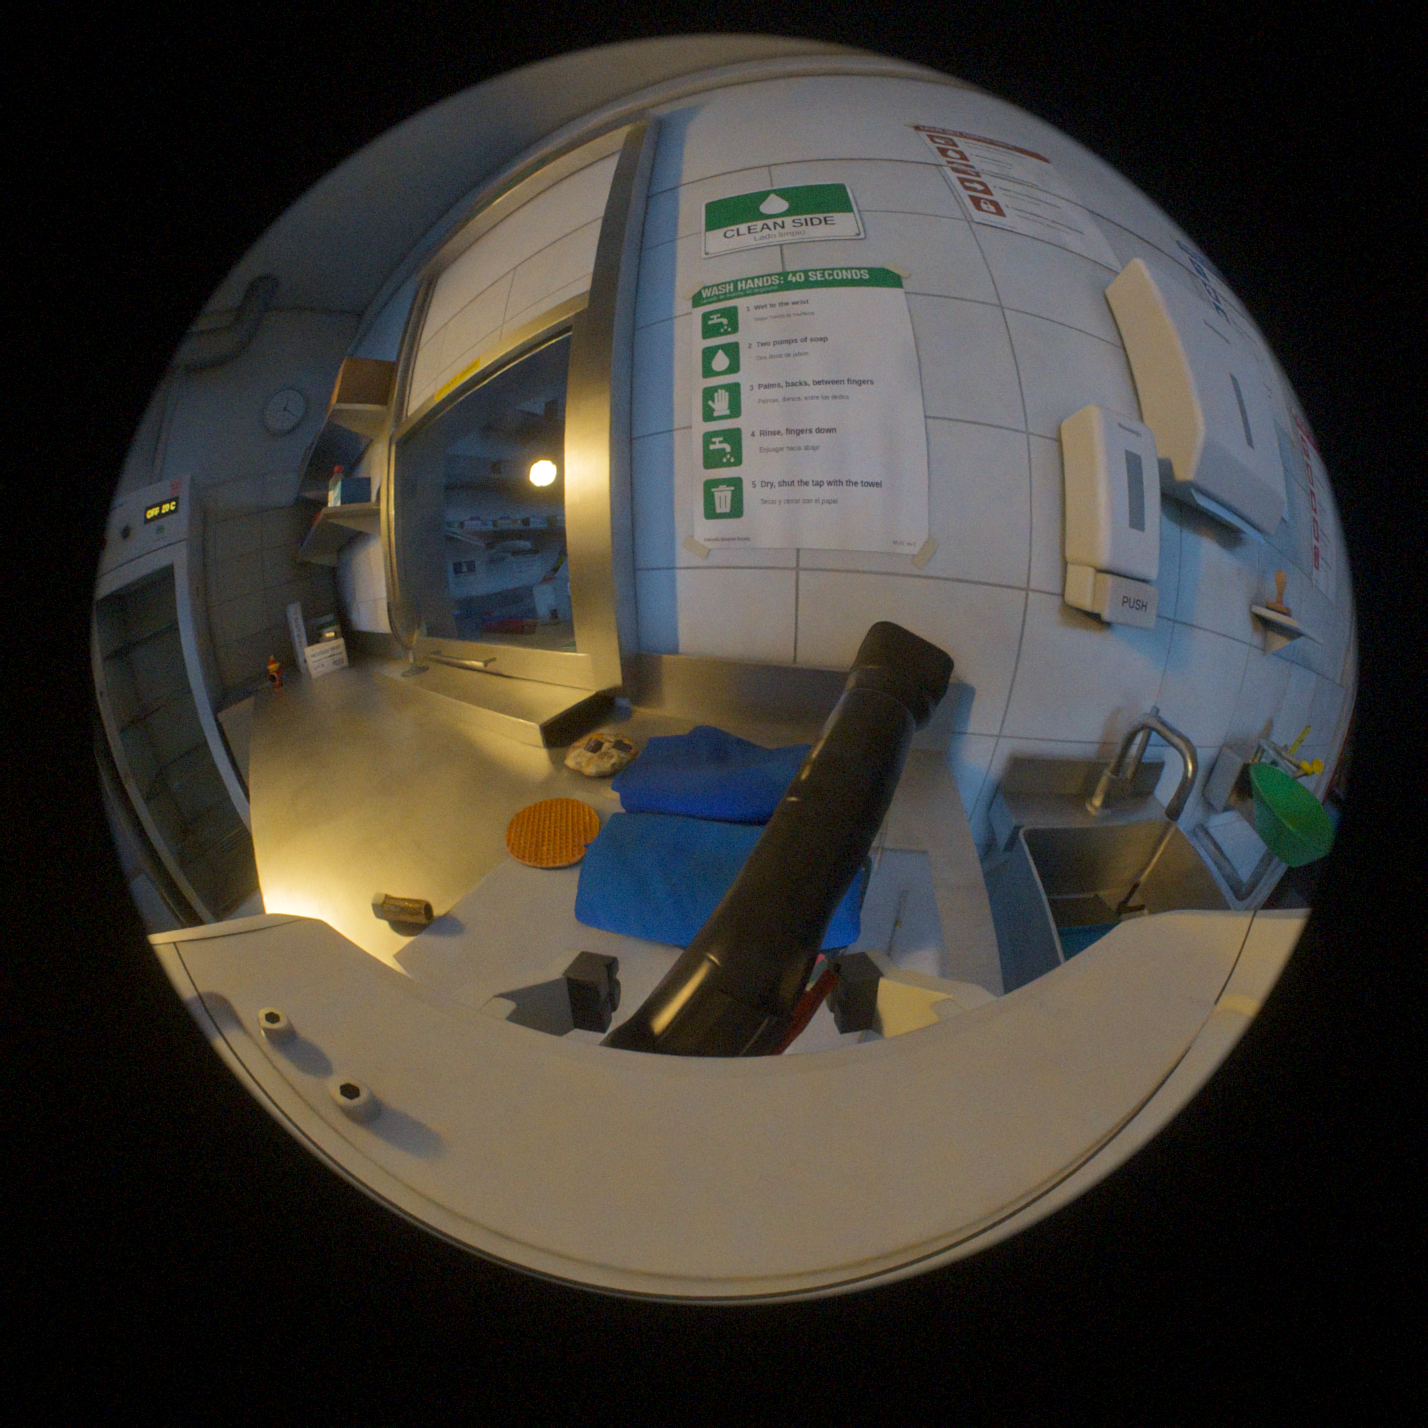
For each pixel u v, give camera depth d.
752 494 0.425
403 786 0.333
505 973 0.156
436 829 0.278
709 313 0.351
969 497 0.335
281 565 0.823
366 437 0.685
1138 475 0.169
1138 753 0.271
